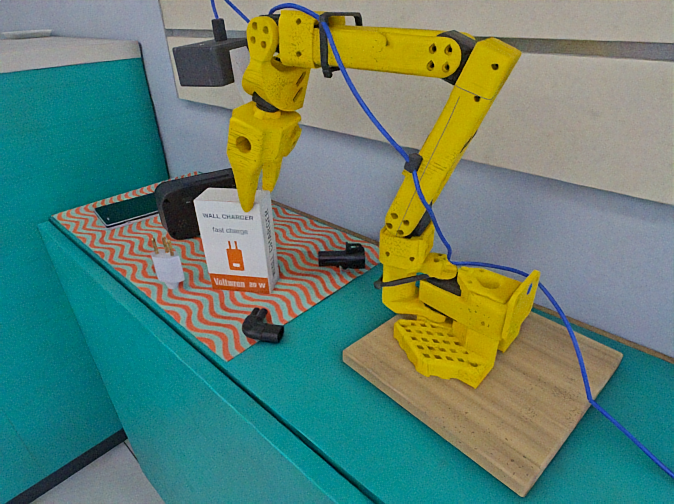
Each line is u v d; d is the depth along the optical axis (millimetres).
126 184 893
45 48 717
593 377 343
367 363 364
